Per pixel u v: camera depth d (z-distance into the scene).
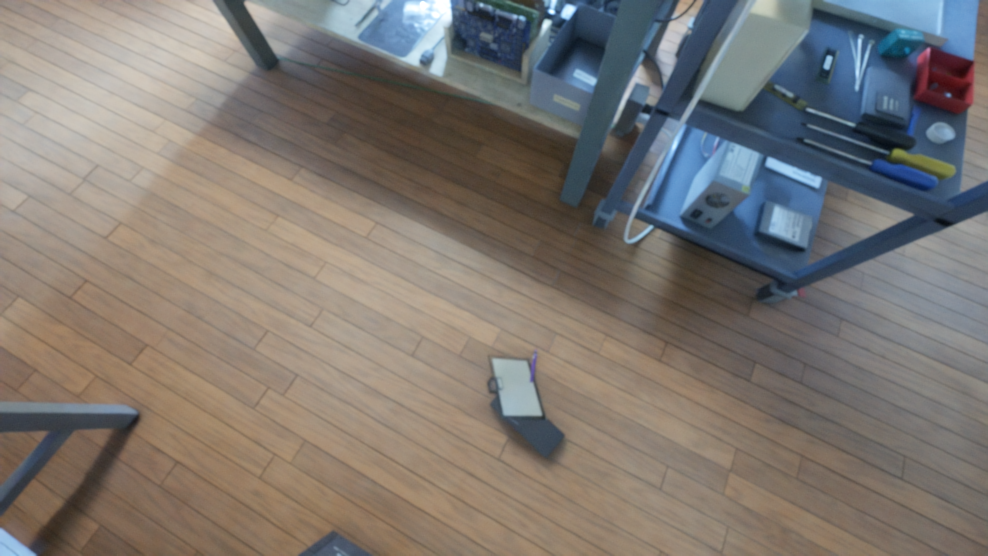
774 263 0.895
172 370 0.921
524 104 0.928
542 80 0.849
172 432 0.873
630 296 1.017
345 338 0.958
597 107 0.766
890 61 0.700
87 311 0.967
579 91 0.826
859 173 0.584
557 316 0.992
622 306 1.006
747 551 0.819
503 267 1.037
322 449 0.868
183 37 1.308
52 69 1.243
